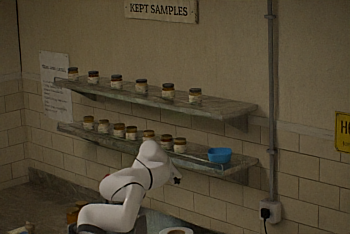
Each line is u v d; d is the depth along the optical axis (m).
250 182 3.325
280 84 3.102
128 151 3.876
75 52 4.029
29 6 4.249
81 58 4.003
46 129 4.365
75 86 3.704
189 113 3.506
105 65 3.873
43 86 4.290
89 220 2.449
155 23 3.549
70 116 4.163
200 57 3.390
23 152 4.529
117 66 3.807
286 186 3.184
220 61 3.310
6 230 3.847
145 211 3.852
